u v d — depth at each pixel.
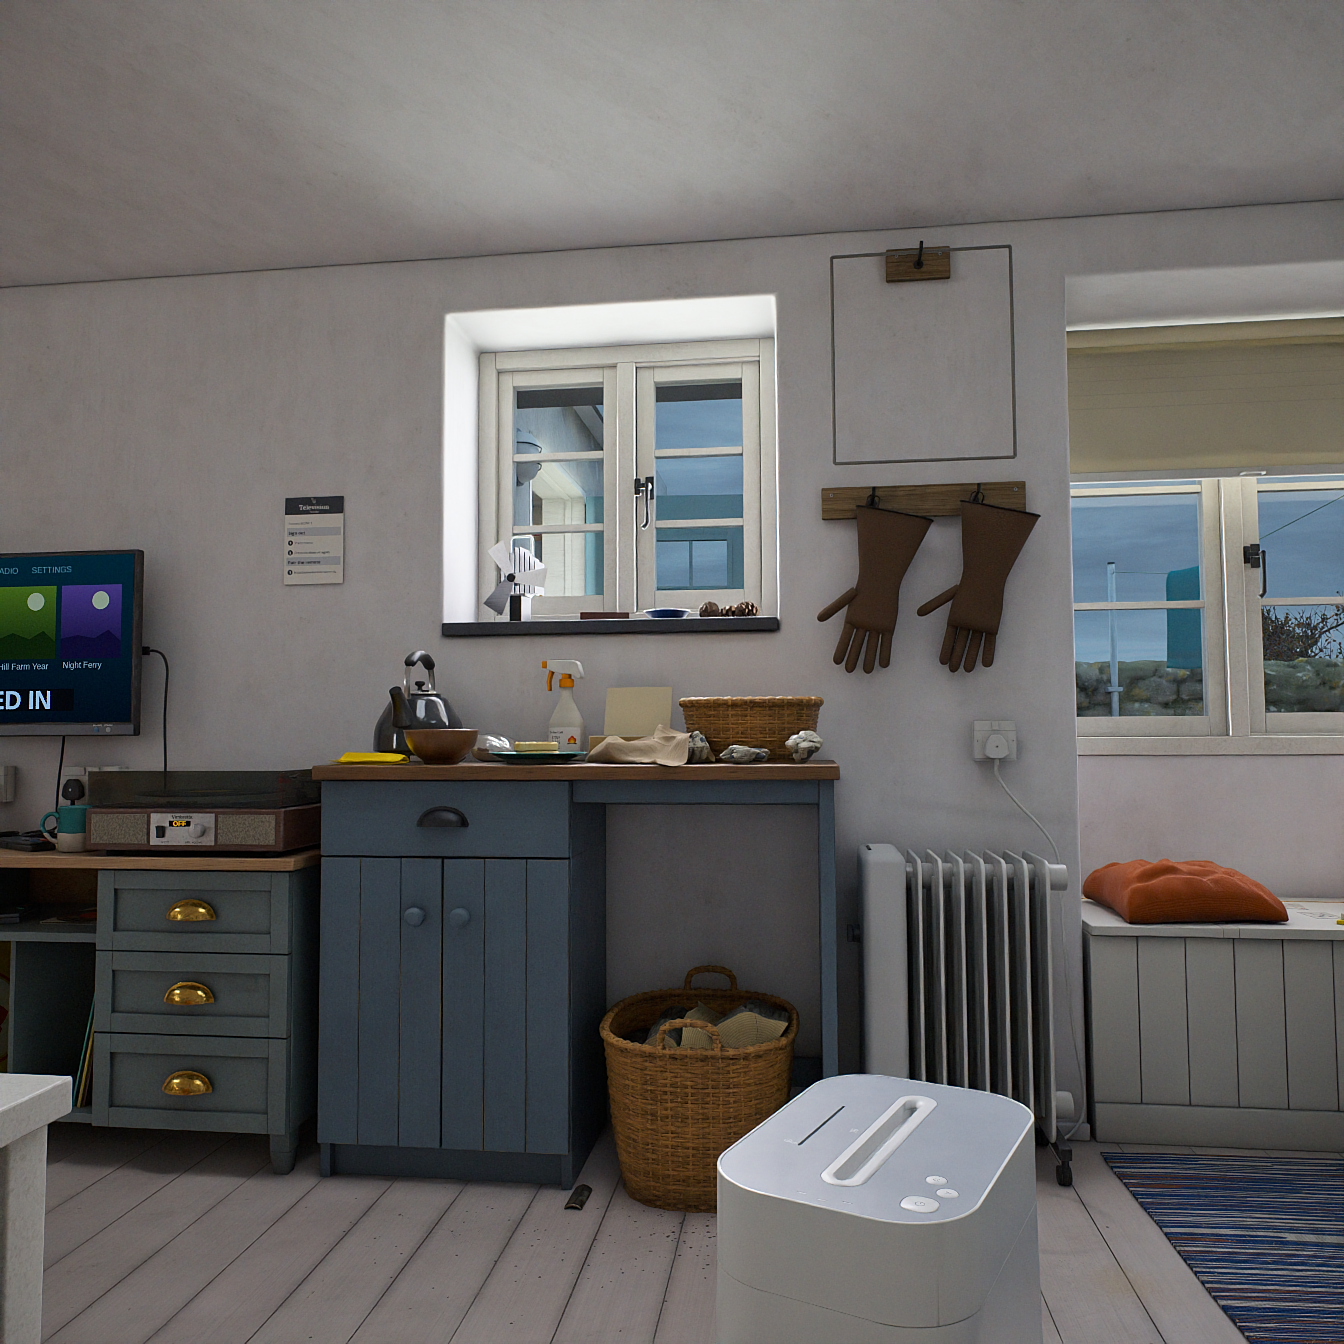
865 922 2.095
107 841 2.131
